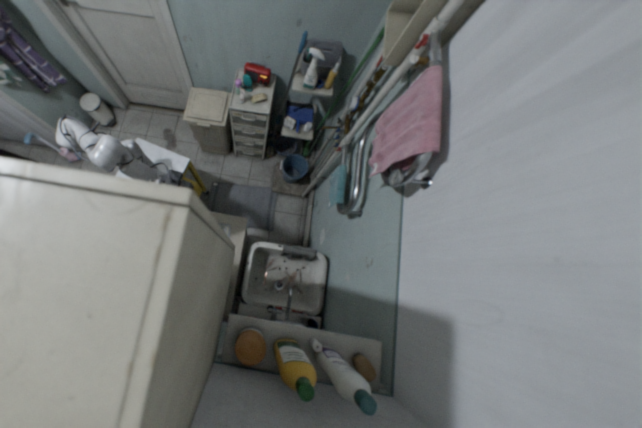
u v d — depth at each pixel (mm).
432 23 626
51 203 181
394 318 707
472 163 531
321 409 534
